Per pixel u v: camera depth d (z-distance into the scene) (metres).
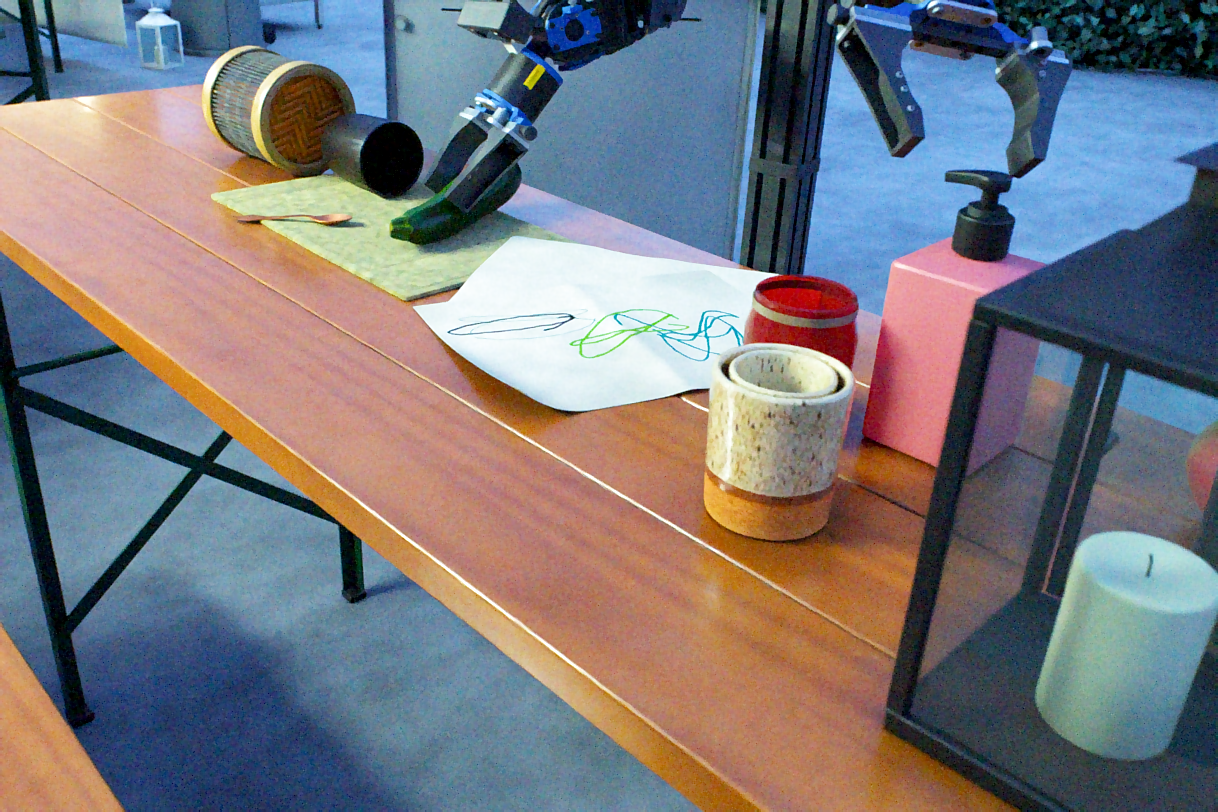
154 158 1.262
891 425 0.730
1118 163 4.726
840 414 0.606
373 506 0.645
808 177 1.314
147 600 1.777
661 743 0.497
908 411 0.718
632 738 0.512
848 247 3.525
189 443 2.224
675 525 0.645
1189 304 0.378
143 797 1.422
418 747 1.525
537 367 0.821
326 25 6.779
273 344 0.835
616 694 0.515
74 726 1.518
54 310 2.771
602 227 1.123
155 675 1.624
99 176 1.190
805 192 1.320
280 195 1.150
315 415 0.739
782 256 1.330
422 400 0.767
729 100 2.786
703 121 2.804
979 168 4.501
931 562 0.457
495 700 1.615
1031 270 0.686
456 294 0.939
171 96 1.538
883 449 0.738
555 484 0.677
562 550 0.615
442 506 0.649
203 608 1.766
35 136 1.319
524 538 0.624
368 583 1.847
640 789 1.478
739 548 0.626
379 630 1.741
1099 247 0.471
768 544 0.631
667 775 0.500
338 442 0.709
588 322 0.898
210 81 1.224
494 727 1.566
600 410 0.767
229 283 0.938
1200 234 0.386
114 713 1.551
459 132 1.098
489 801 1.447
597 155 2.818
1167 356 0.370
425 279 0.959
